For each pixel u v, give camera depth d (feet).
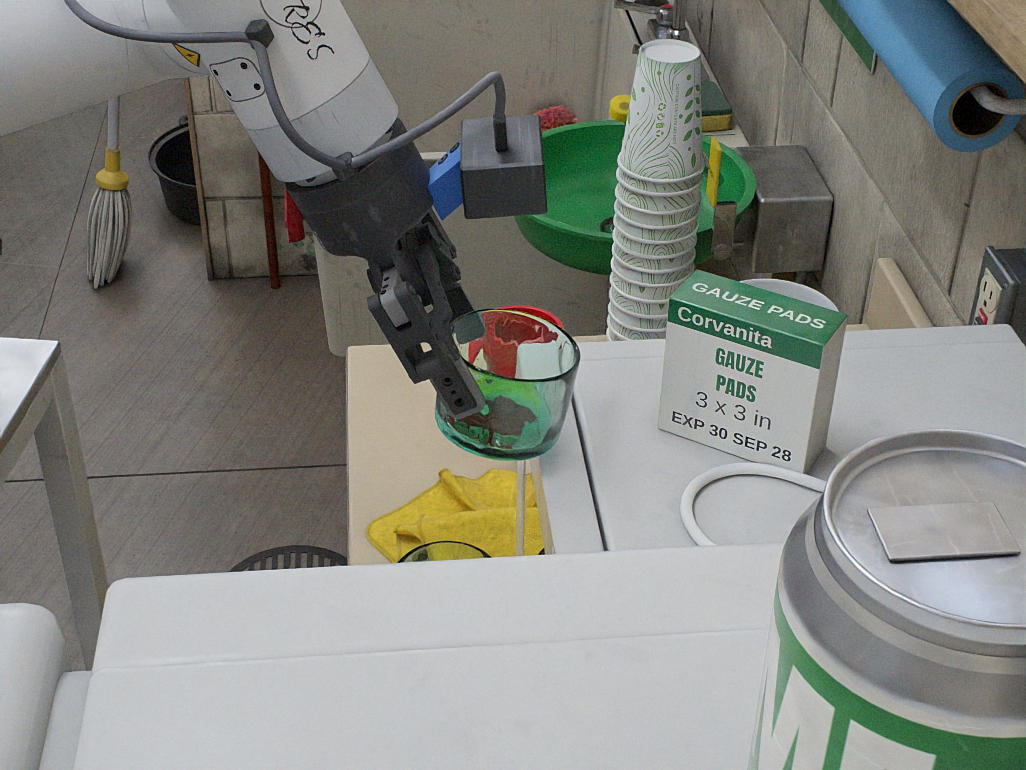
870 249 5.215
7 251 11.200
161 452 9.222
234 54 2.482
